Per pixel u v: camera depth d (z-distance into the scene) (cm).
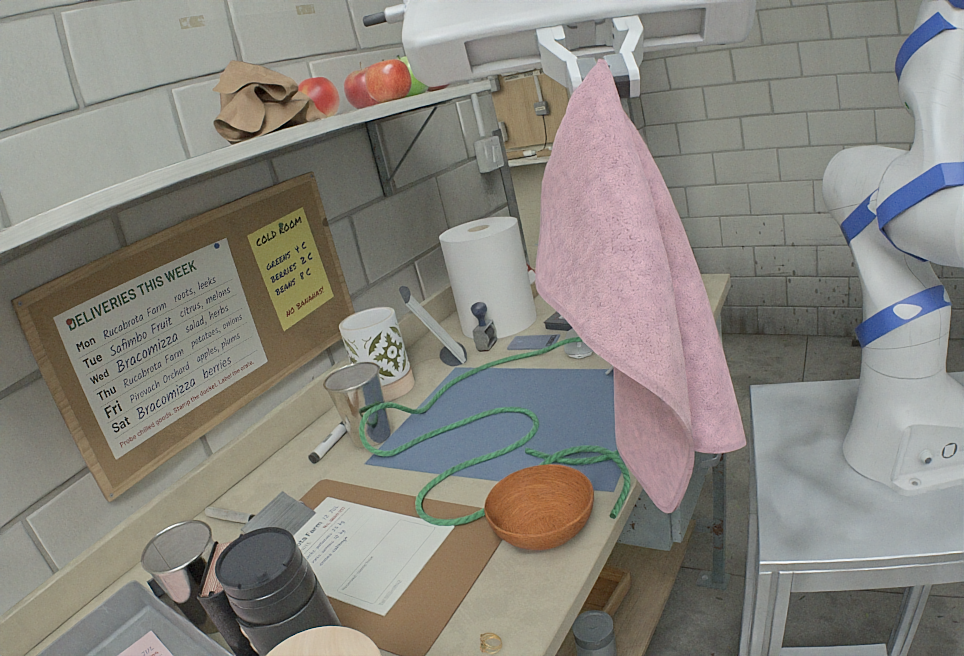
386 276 123.2
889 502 60.2
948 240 46.4
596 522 65.8
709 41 30.5
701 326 30.8
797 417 80.6
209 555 59.0
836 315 253.5
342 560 68.4
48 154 65.5
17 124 61.3
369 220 117.9
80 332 69.3
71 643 56.6
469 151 146.6
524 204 317.4
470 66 32.2
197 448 86.7
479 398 98.8
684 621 146.1
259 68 78.2
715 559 150.6
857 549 56.0
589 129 27.5
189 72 82.4
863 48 199.0
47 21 62.4
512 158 300.2
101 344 71.9
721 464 137.6
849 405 79.2
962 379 75.1
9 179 61.3
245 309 92.1
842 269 243.5
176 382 81.8
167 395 80.6
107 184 73.2
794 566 58.0
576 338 104.3
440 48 30.6
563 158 29.2
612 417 84.4
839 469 68.2
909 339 56.7
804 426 78.3
